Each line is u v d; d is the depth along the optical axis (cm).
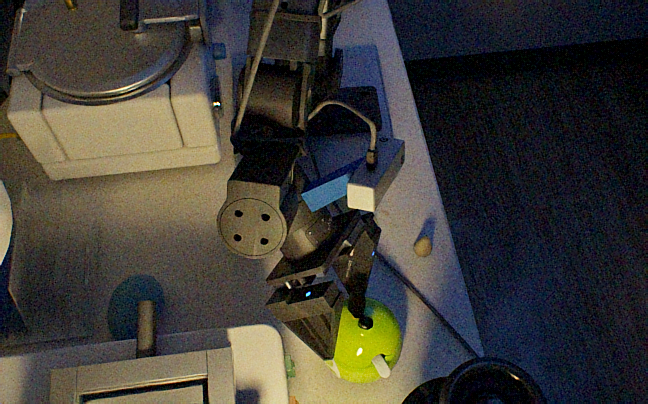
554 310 169.9
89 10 76.9
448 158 195.6
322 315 61.8
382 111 88.5
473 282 173.9
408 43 196.6
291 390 69.8
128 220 80.8
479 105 206.8
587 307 170.4
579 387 159.2
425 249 77.2
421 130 88.8
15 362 58.6
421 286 76.4
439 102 207.3
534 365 162.0
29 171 84.6
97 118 72.9
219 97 77.4
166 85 73.3
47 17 76.3
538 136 200.4
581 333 166.6
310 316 62.9
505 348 164.3
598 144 198.9
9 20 99.4
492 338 165.6
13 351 71.8
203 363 55.6
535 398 37.9
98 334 72.9
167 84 73.6
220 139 85.0
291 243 60.9
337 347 64.7
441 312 74.7
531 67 213.9
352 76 91.9
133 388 55.8
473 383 39.0
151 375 55.0
